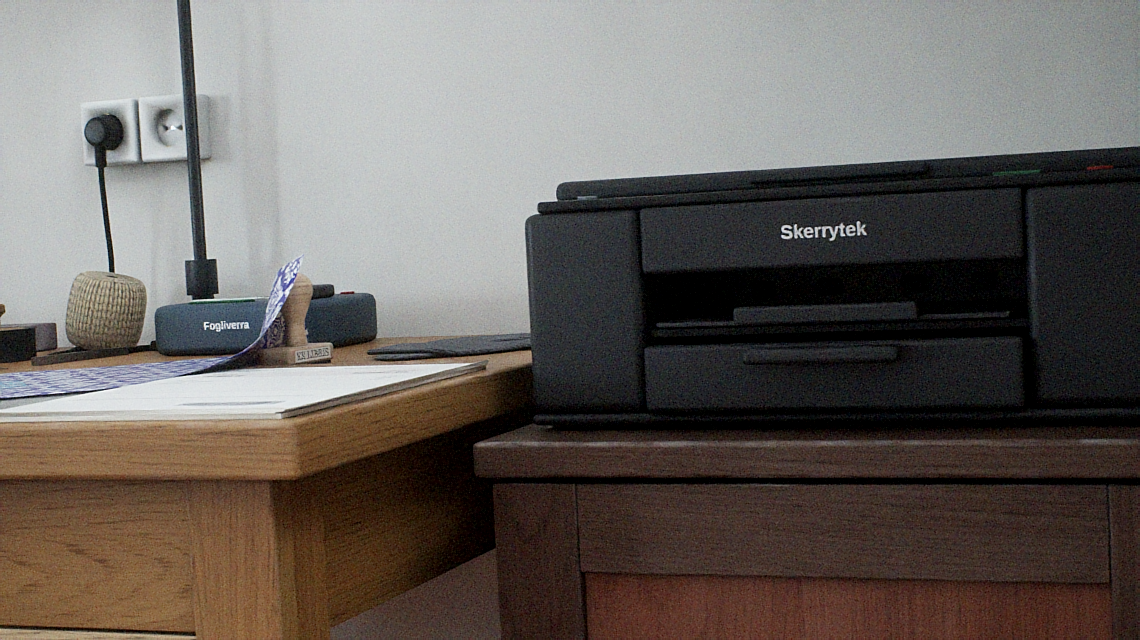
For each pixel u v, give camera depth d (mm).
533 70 1692
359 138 1762
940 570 1087
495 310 1724
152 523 1087
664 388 1177
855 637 1116
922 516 1089
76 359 1626
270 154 1799
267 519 1046
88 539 1105
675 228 1179
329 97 1771
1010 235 1102
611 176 1672
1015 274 1249
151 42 1839
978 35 1543
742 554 1131
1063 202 1090
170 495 1081
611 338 1201
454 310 1740
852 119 1587
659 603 1161
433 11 1724
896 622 1106
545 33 1685
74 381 1353
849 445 1095
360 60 1756
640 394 1197
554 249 1210
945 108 1558
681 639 1158
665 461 1137
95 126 1807
